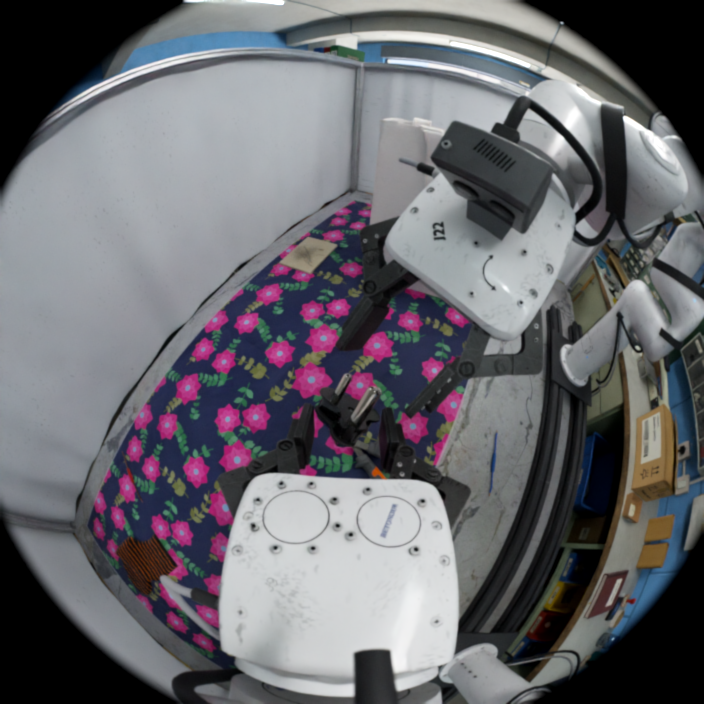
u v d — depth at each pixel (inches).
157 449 14.26
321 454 15.60
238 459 14.90
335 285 23.45
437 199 4.49
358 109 22.20
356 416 5.96
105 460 12.47
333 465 15.26
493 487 14.39
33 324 4.80
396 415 17.24
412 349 20.12
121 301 12.84
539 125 2.41
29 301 3.99
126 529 9.73
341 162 29.57
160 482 12.93
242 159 15.97
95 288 9.80
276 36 35.55
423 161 12.47
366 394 5.87
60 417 8.11
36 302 4.67
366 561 2.56
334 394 6.90
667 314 14.79
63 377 8.51
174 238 15.15
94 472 11.42
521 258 3.79
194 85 6.29
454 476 14.98
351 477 14.90
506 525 12.67
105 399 13.62
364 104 21.84
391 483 4.18
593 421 26.02
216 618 7.52
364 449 15.92
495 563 10.91
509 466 15.15
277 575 2.21
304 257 25.11
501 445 16.07
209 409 16.56
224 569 2.17
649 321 7.55
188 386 17.34
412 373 19.00
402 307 22.40
